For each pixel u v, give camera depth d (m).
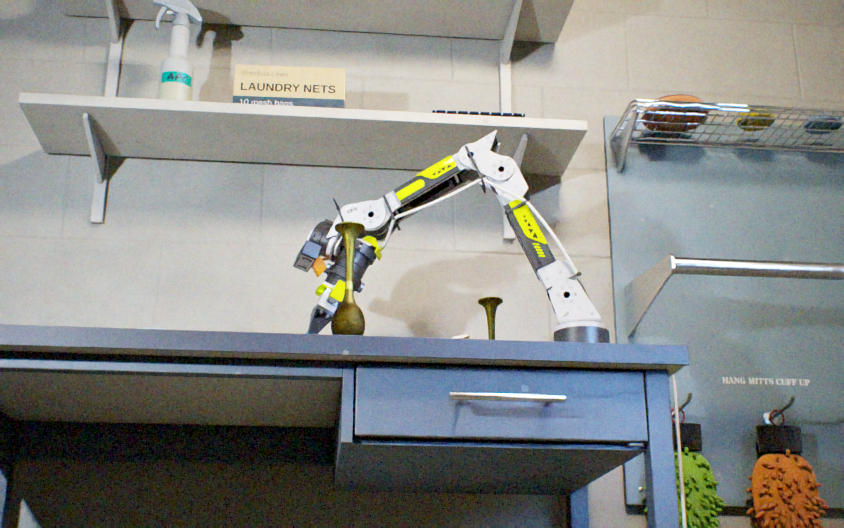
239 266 2.264
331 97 2.169
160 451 2.061
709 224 2.381
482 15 2.393
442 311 2.275
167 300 2.225
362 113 2.140
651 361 1.623
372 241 1.970
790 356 2.297
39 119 2.143
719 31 2.573
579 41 2.527
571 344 1.620
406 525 2.121
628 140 2.329
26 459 2.047
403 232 2.325
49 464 2.094
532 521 2.147
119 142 2.239
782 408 2.179
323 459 2.086
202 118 2.136
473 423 1.599
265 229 2.297
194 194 2.308
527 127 2.166
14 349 1.565
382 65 2.455
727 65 2.544
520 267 2.325
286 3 2.352
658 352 1.629
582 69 2.503
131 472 2.104
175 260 2.255
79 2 2.353
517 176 1.948
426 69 2.463
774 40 2.580
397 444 1.598
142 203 2.289
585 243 2.358
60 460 2.057
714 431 2.226
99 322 2.195
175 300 2.227
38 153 2.304
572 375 1.639
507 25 2.431
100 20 2.423
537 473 1.846
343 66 2.444
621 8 2.568
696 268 2.019
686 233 2.369
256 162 2.346
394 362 1.625
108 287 2.222
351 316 1.638
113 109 2.102
